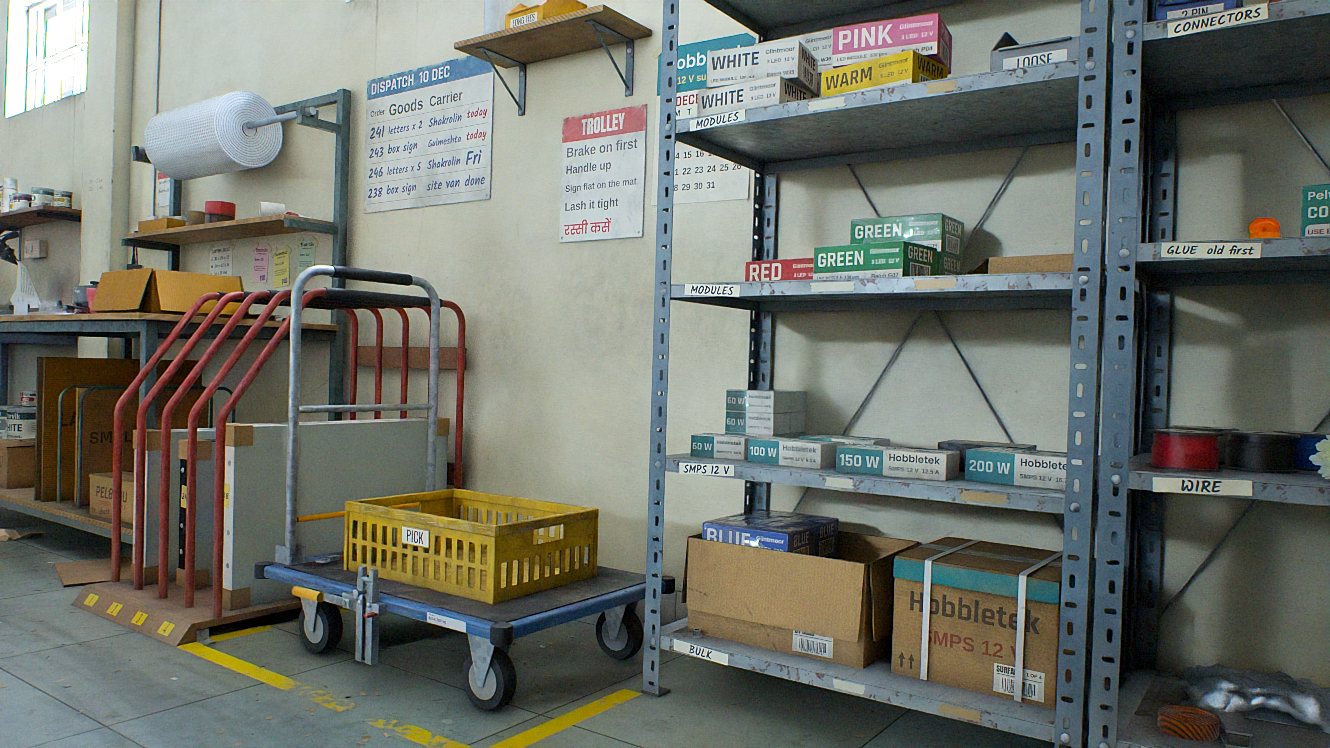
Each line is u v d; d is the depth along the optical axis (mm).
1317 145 1654
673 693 1958
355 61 3253
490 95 2858
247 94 3300
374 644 1916
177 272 2807
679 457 1945
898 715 1866
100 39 4219
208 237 3611
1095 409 1452
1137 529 1779
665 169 1928
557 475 2697
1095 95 1453
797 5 2124
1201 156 1761
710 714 1844
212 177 3793
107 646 2137
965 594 1648
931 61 1717
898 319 2108
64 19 8798
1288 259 1518
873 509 2139
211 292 2871
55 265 4655
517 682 1995
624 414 2557
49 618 2341
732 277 2361
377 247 3175
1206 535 1752
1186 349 1774
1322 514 1647
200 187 3847
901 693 1633
